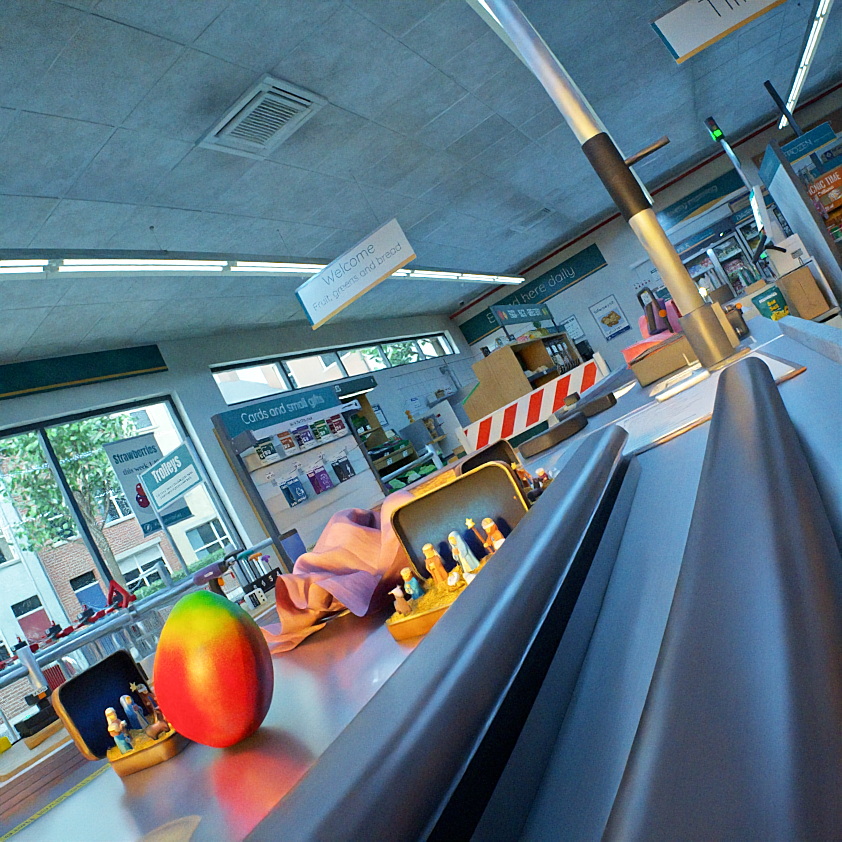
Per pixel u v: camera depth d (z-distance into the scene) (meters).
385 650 0.383
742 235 9.674
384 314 10.142
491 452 0.640
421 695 0.152
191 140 3.452
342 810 0.111
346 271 5.052
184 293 5.455
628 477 0.447
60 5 2.038
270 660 0.338
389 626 0.389
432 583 0.423
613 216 10.933
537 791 0.159
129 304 5.043
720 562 0.133
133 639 3.547
